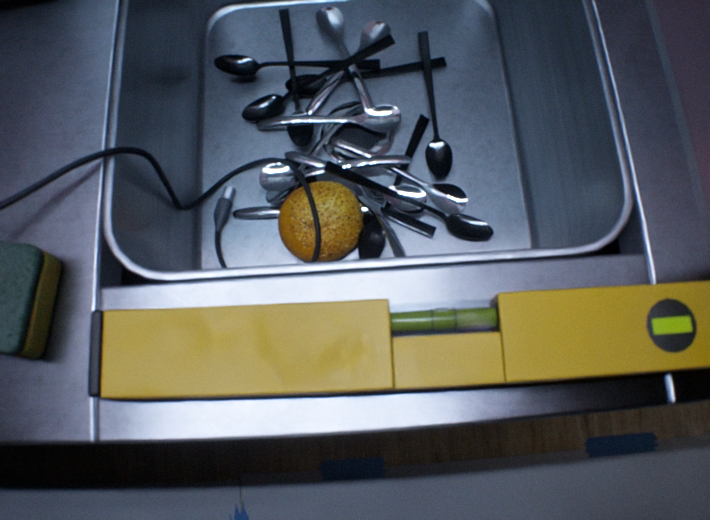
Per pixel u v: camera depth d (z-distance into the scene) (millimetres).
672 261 361
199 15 597
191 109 564
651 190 373
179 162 519
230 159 574
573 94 442
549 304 332
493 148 575
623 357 324
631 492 1303
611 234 365
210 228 557
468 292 357
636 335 327
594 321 329
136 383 322
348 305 332
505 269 361
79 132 387
